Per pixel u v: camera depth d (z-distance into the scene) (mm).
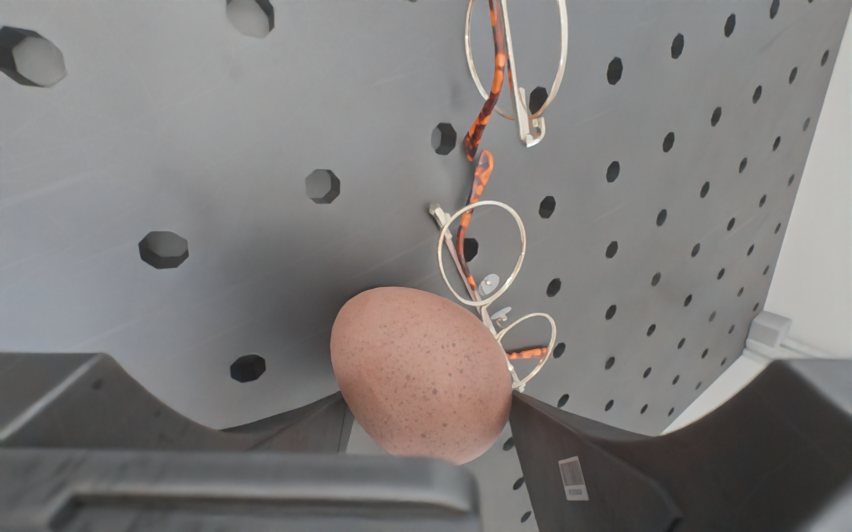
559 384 244
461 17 126
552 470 95
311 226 124
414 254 149
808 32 253
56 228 92
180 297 111
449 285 148
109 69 87
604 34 161
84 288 99
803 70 269
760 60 234
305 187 119
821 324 380
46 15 79
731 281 340
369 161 127
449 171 144
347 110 117
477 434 111
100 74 86
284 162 113
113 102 89
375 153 127
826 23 262
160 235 113
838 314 364
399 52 119
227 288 117
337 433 119
